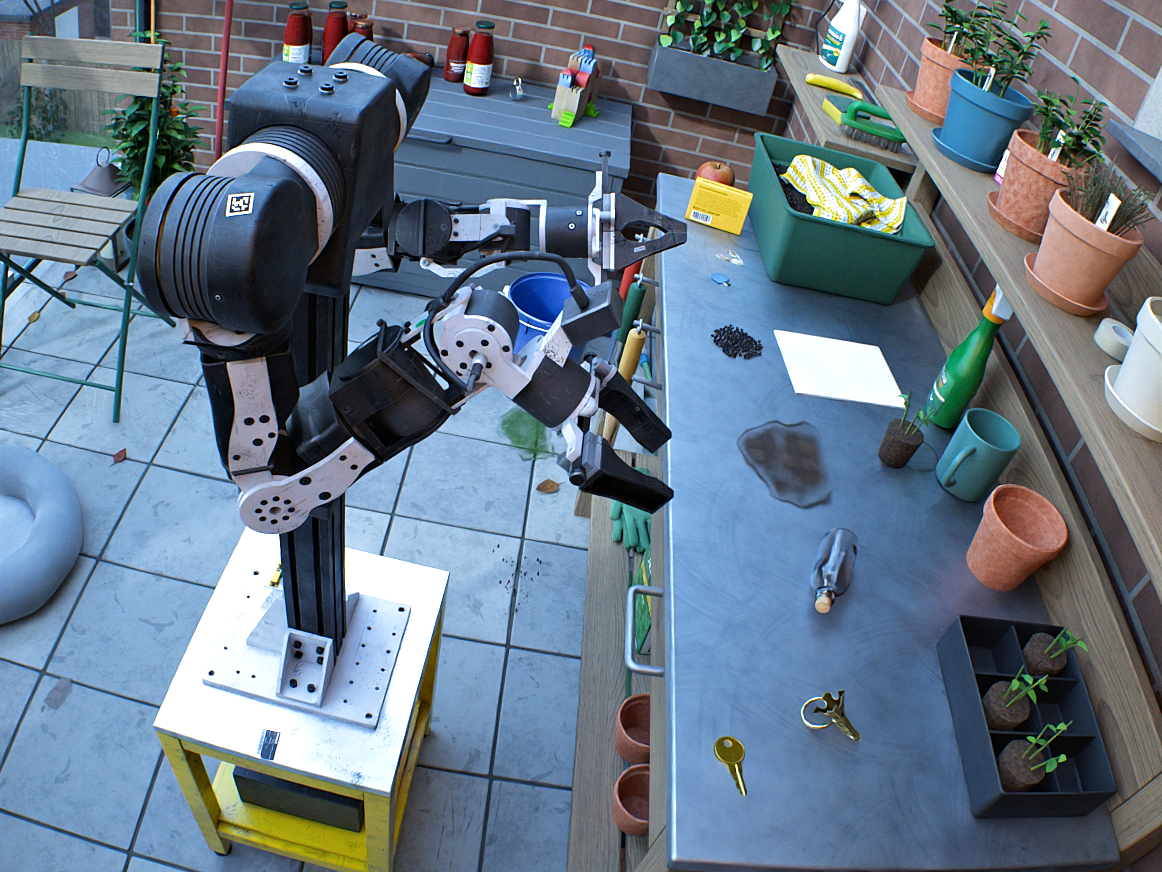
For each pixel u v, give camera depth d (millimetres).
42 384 1972
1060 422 1017
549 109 2483
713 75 2455
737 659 772
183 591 1647
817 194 1353
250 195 506
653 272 1617
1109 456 651
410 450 2105
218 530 1786
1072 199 807
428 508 1972
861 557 904
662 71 2455
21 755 1280
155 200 503
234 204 501
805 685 763
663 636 860
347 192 623
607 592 1617
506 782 1509
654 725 818
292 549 951
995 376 1116
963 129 1093
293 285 561
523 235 915
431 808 1436
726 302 1239
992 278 1251
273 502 664
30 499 1603
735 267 1325
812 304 1291
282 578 978
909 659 809
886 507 974
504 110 2411
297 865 1294
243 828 1196
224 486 1881
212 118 2707
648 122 2699
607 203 920
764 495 947
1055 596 889
